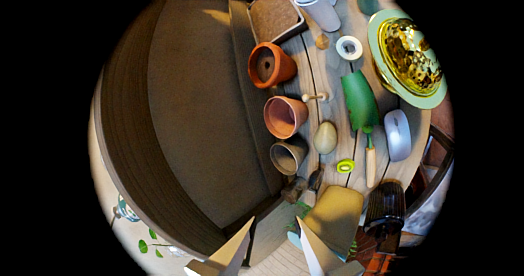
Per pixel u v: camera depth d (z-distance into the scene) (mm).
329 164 267
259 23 185
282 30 162
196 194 246
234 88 303
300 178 369
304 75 225
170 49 124
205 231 155
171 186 140
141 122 85
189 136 230
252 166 392
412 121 67
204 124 257
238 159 348
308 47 179
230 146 323
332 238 122
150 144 110
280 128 277
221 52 241
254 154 392
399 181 104
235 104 316
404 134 82
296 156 239
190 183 234
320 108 233
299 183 349
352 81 146
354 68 134
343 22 86
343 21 84
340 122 207
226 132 308
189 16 100
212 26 180
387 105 109
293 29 150
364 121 160
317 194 343
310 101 246
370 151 147
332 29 107
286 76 215
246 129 357
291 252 610
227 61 265
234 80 298
